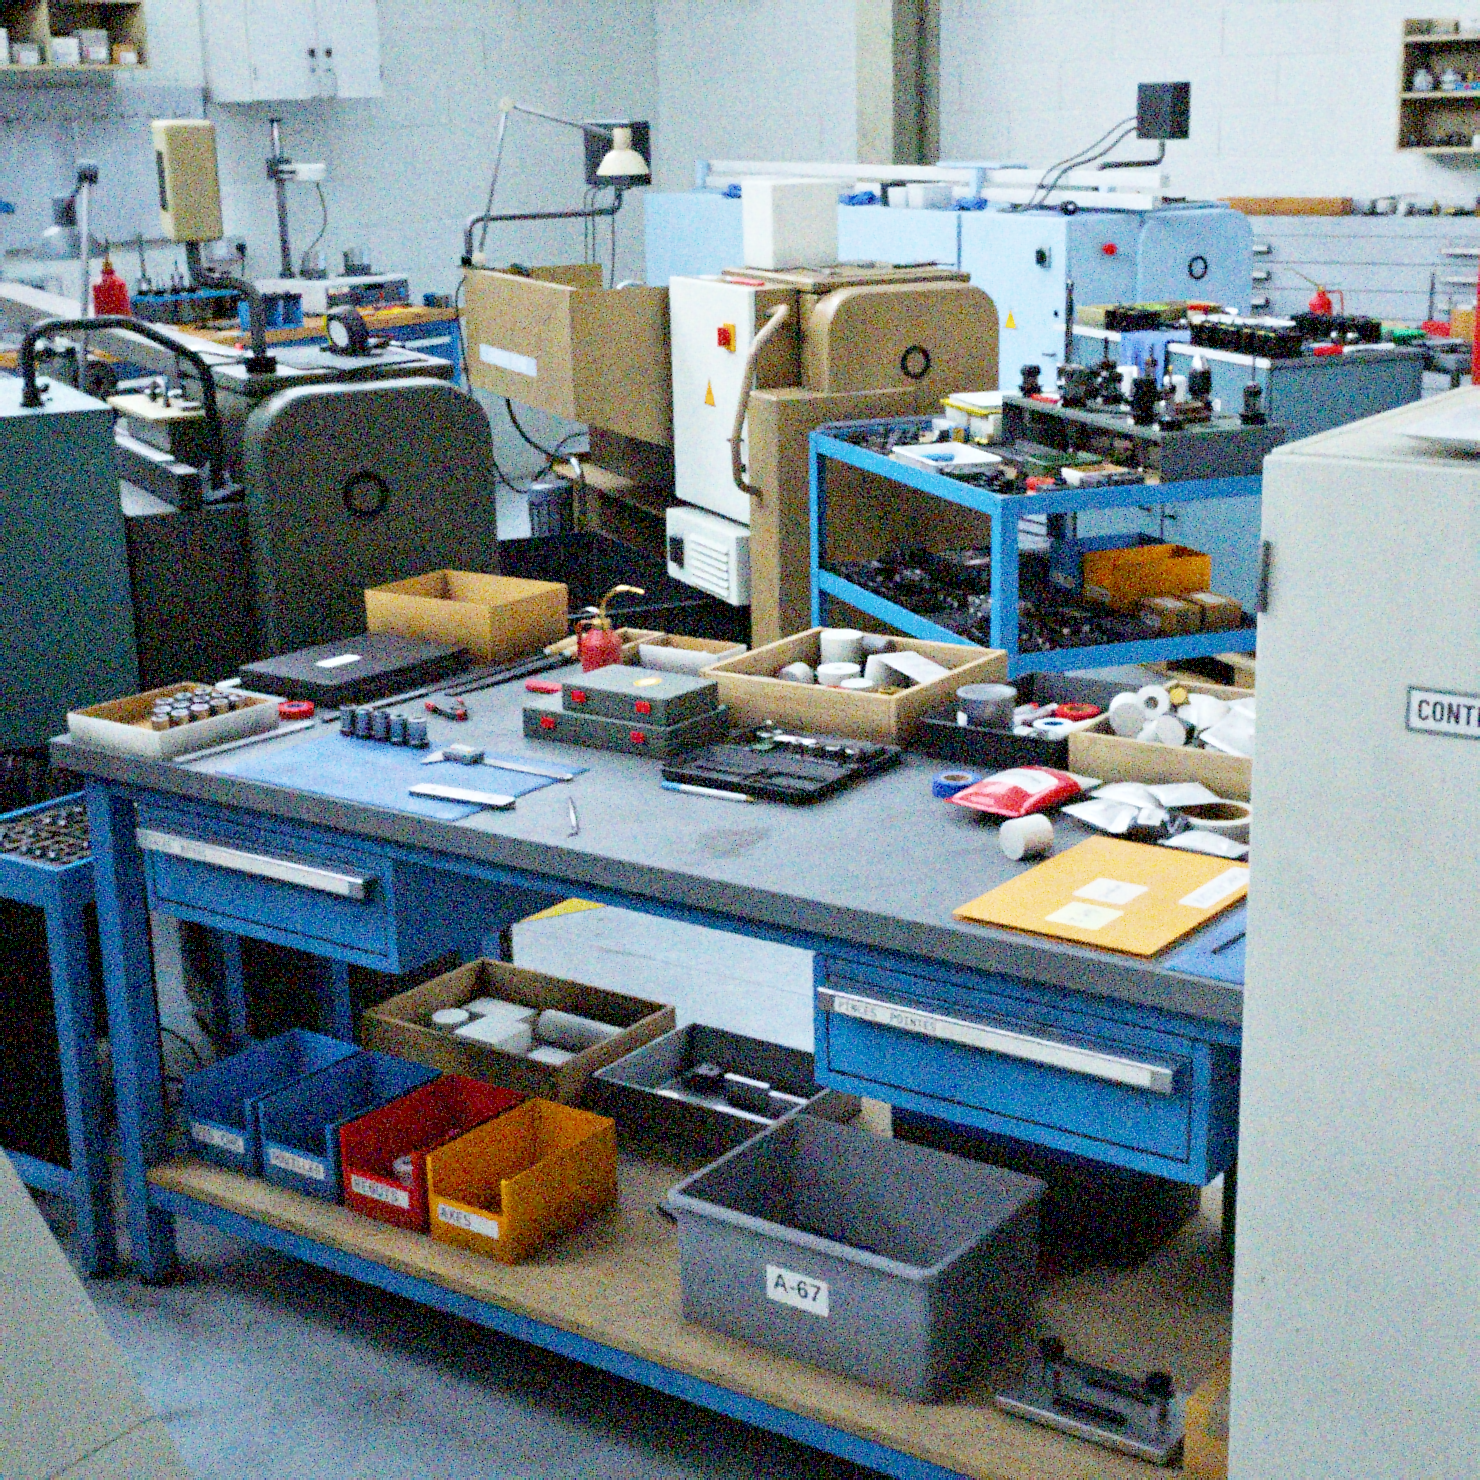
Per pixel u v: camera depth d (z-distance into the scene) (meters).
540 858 2.857
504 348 6.677
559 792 3.050
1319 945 2.023
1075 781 2.937
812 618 5.677
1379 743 1.948
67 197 4.782
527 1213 3.212
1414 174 9.482
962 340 5.790
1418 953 1.972
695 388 6.122
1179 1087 2.446
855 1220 3.198
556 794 3.042
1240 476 4.786
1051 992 2.512
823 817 2.919
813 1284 2.900
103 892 3.424
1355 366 6.515
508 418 10.958
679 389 6.225
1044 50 10.286
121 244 9.021
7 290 5.864
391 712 3.301
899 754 3.134
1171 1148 2.469
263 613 4.028
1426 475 1.873
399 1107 3.439
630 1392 3.264
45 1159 3.952
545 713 3.287
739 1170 3.119
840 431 5.576
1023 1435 2.776
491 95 10.569
